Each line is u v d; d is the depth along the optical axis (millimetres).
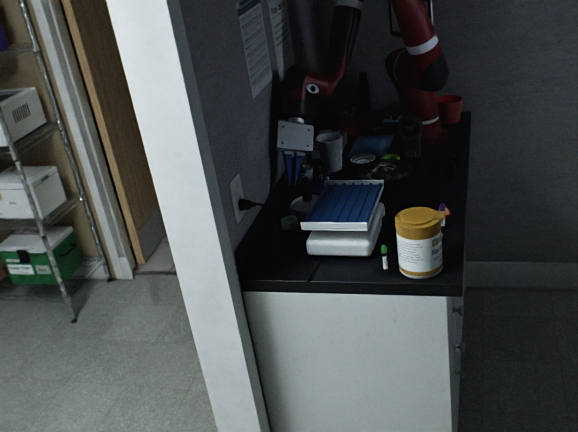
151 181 4041
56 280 3508
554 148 2841
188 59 1546
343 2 2190
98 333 3350
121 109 3698
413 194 2202
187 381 2923
